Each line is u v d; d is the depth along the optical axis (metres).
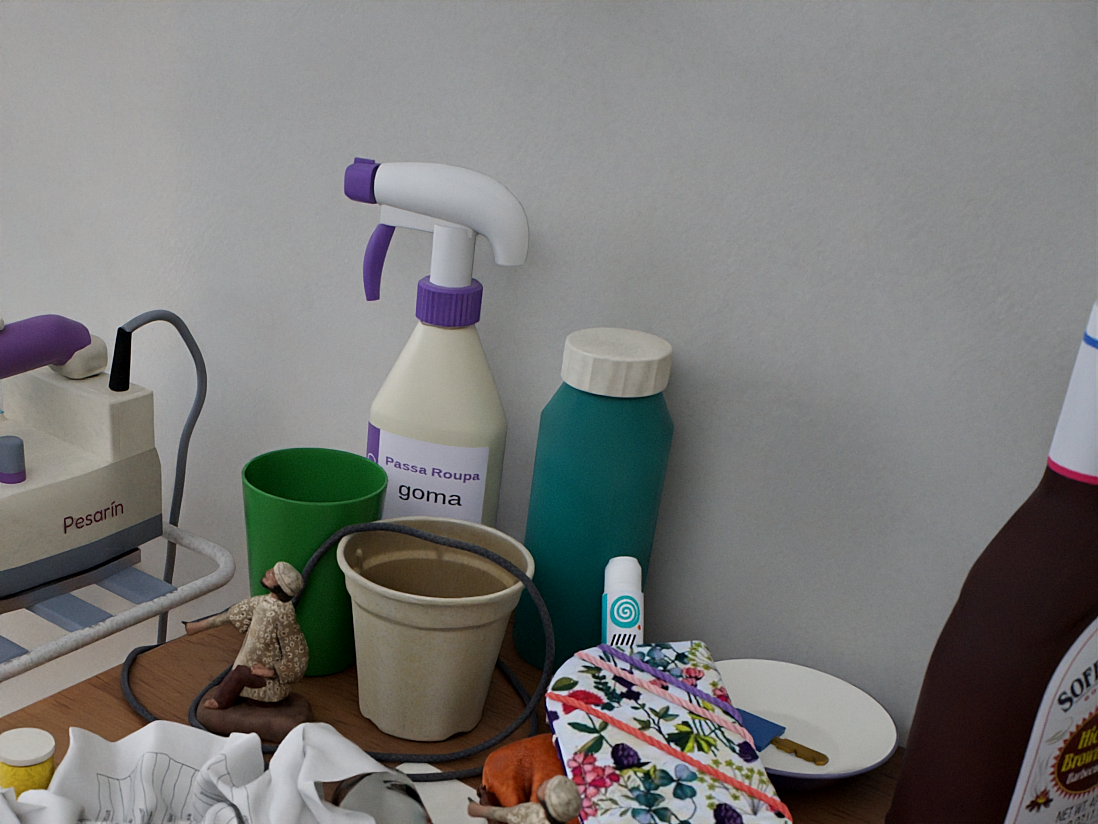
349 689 0.757
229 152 0.883
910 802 0.609
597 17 0.698
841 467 0.704
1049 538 0.557
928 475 0.677
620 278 0.742
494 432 0.773
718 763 0.631
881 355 0.670
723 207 0.693
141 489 0.857
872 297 0.663
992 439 0.652
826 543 0.724
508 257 0.726
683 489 0.765
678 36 0.676
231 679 0.702
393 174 0.732
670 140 0.698
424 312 0.753
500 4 0.729
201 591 0.865
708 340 0.724
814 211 0.666
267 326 0.917
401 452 0.786
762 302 0.698
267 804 0.612
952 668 0.576
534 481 0.744
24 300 1.068
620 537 0.731
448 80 0.765
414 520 0.730
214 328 0.949
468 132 0.768
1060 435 0.554
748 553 0.754
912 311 0.654
